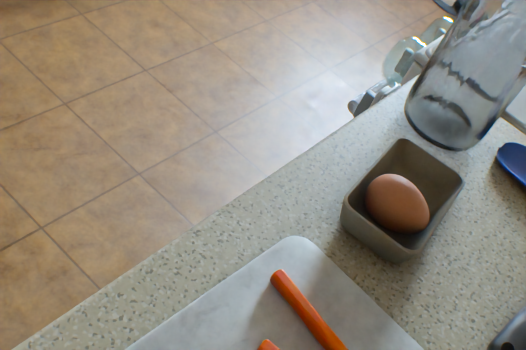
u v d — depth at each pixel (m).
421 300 0.510
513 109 0.755
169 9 2.291
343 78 2.347
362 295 0.483
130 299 0.430
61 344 0.395
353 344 0.451
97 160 1.721
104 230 1.580
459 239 0.572
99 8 2.167
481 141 0.686
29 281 1.428
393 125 0.655
